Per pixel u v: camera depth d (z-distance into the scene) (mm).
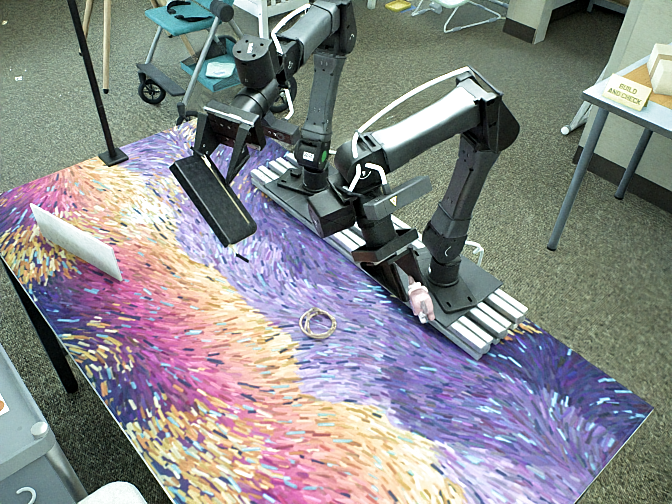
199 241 1408
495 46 4046
